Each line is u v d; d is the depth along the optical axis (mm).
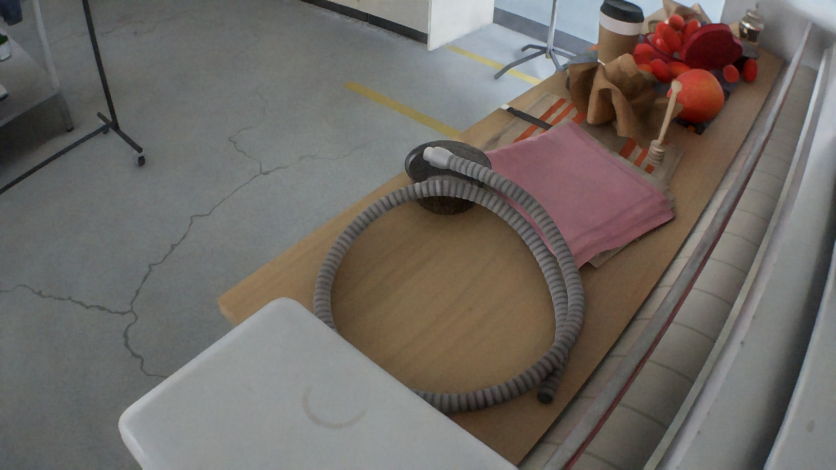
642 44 801
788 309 368
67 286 1729
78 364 1513
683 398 395
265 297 499
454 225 566
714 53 742
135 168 2186
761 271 412
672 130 704
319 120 2409
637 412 390
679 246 549
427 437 283
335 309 491
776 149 645
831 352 310
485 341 469
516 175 604
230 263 1822
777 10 890
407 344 466
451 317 486
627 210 571
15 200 2054
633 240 554
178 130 2375
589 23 2771
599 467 361
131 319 1646
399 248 543
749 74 816
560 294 485
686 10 922
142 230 1927
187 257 1837
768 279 386
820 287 394
